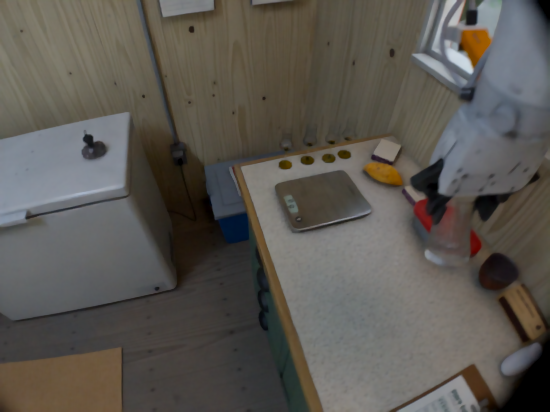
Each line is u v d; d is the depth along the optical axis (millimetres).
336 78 1310
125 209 1067
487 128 236
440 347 538
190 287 1610
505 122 205
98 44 1219
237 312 1504
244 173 907
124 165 1056
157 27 1235
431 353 532
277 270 680
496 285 567
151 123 1553
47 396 1224
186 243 1809
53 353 1374
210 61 1398
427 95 809
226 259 1720
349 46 1147
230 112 1622
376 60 1002
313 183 839
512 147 240
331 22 1236
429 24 740
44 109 1349
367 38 1020
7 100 1267
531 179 297
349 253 700
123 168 1043
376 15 939
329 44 1300
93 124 1251
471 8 286
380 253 695
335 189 819
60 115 1393
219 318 1487
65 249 1141
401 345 549
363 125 1182
